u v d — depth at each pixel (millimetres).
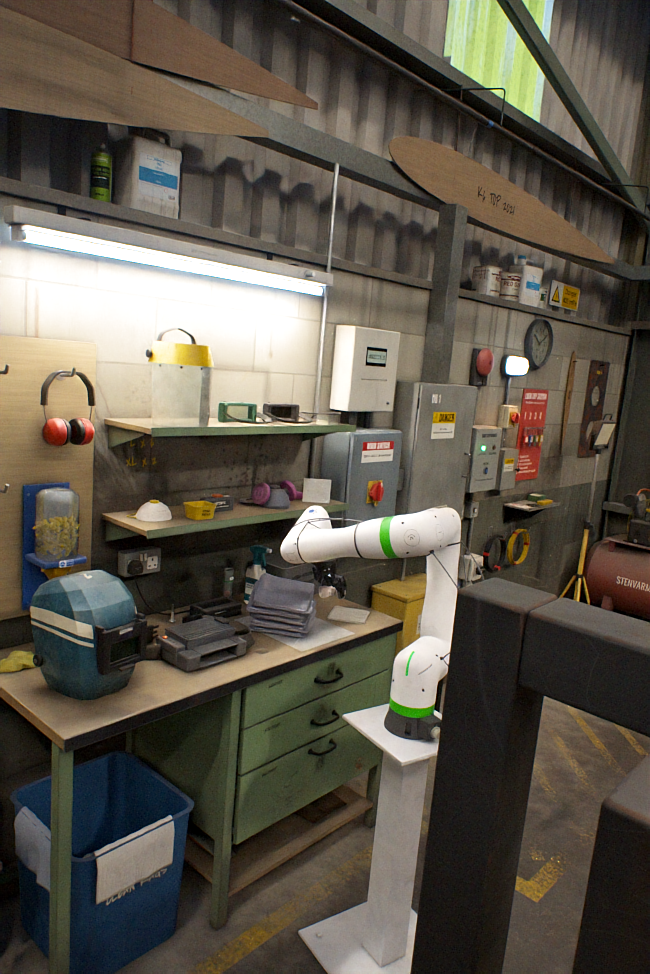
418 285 3435
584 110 4055
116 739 2630
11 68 1921
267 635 2529
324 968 2241
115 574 2497
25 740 2358
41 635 1976
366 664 2676
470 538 4228
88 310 2247
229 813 2293
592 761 3617
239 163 2810
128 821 2515
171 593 2693
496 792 229
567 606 224
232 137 2763
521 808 244
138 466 2486
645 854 117
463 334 3824
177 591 2714
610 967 123
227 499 2606
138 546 2545
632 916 120
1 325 2060
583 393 5086
